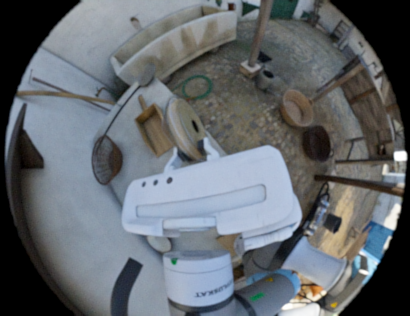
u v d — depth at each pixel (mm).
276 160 93
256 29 478
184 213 98
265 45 1096
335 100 928
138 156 429
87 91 584
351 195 854
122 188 441
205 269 56
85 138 438
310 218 863
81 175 323
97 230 258
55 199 141
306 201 1039
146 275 278
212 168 112
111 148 453
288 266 123
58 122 238
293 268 114
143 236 447
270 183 85
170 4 439
